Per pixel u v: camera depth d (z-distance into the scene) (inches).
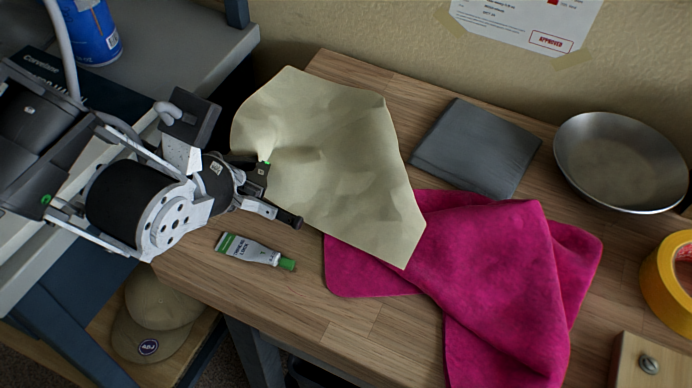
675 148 23.46
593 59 23.67
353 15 27.67
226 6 28.59
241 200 17.92
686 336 19.40
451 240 20.83
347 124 24.70
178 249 20.89
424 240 21.06
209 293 19.99
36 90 12.18
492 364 18.43
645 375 17.79
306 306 19.65
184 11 30.38
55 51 27.81
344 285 20.05
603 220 22.58
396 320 19.45
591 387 18.25
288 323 19.21
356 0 26.88
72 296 24.41
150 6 30.54
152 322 43.12
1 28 28.16
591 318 19.81
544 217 20.77
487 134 24.82
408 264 20.19
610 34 22.50
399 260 20.09
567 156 24.04
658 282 19.52
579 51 23.63
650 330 19.62
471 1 24.13
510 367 18.28
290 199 21.82
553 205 22.96
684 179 22.51
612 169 23.74
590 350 19.05
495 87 27.12
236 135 22.25
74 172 22.12
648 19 21.37
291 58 32.10
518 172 23.77
